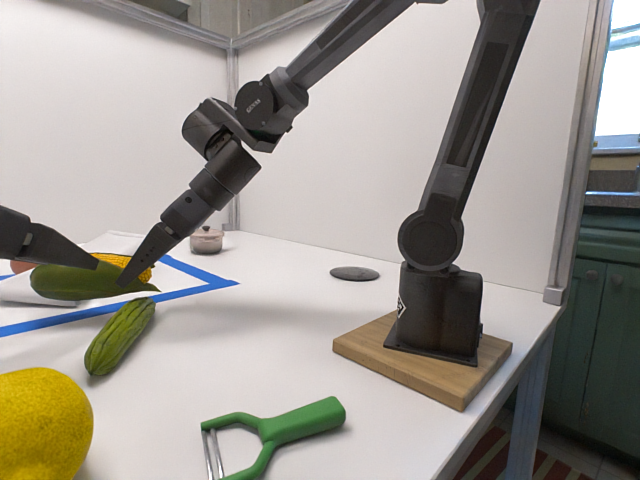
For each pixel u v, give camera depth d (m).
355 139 0.898
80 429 0.201
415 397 0.316
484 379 0.331
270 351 0.392
